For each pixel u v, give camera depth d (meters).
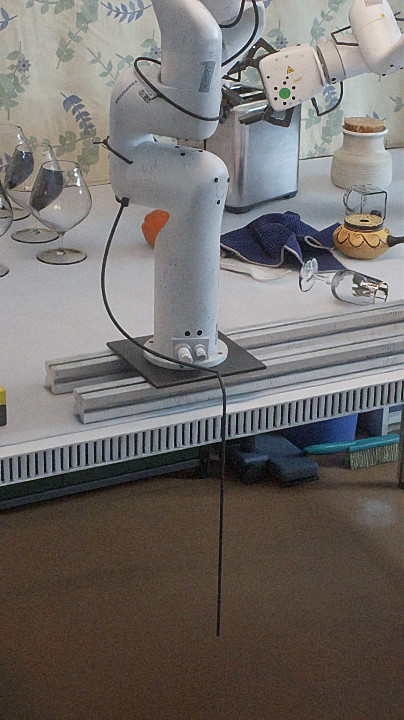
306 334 2.526
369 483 4.014
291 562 3.646
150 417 2.298
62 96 3.246
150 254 2.943
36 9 3.151
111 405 2.283
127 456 2.272
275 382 2.392
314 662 3.274
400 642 3.348
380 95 3.598
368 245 2.904
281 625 3.401
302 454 4.050
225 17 2.419
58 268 2.864
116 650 3.301
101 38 3.231
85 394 2.264
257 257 2.927
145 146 2.288
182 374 2.320
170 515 3.841
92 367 2.369
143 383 2.303
